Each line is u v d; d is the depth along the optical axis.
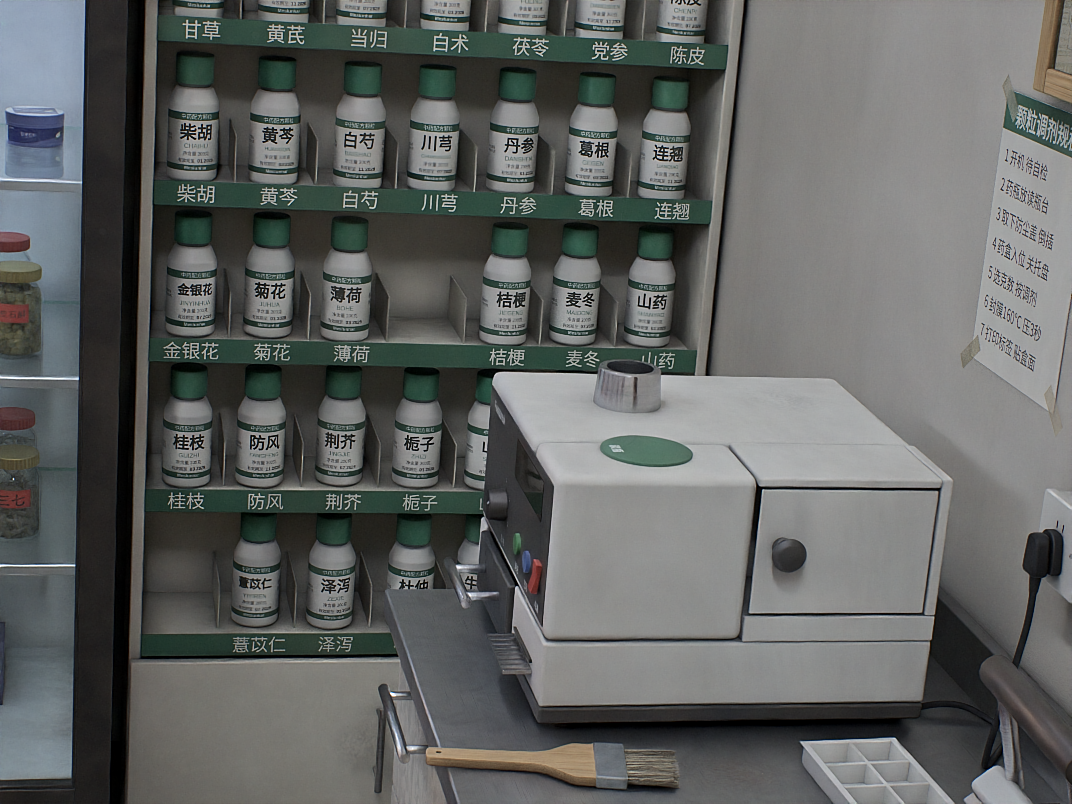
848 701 2.161
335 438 3.251
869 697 2.164
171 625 3.303
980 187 2.310
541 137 3.284
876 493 2.098
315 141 3.140
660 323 3.294
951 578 2.369
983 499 2.289
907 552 2.124
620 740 2.109
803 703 2.155
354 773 3.350
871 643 2.147
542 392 2.293
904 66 2.531
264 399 3.212
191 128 3.069
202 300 3.144
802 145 2.885
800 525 2.092
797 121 2.907
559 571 2.057
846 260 2.711
